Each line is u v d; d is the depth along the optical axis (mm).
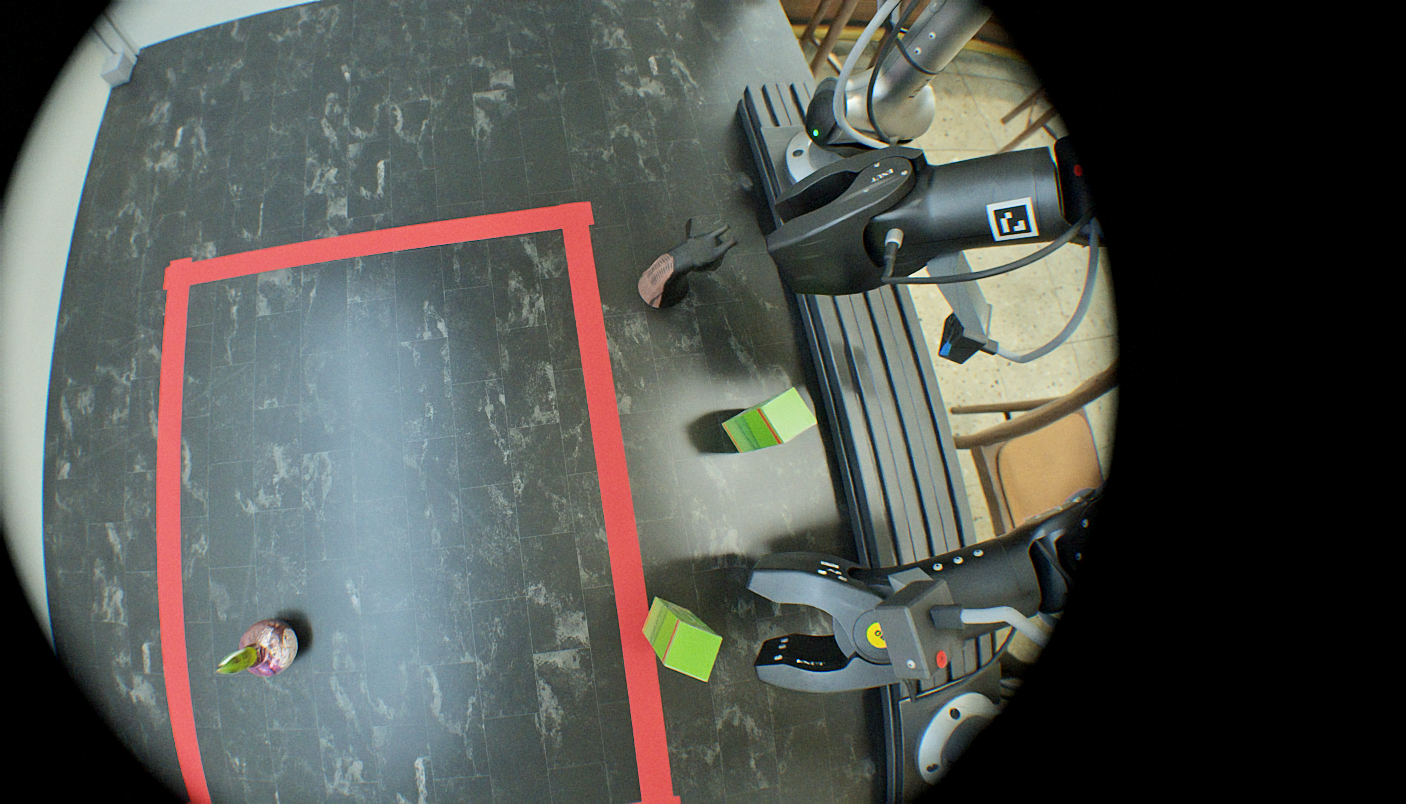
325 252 596
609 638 483
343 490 524
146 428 544
